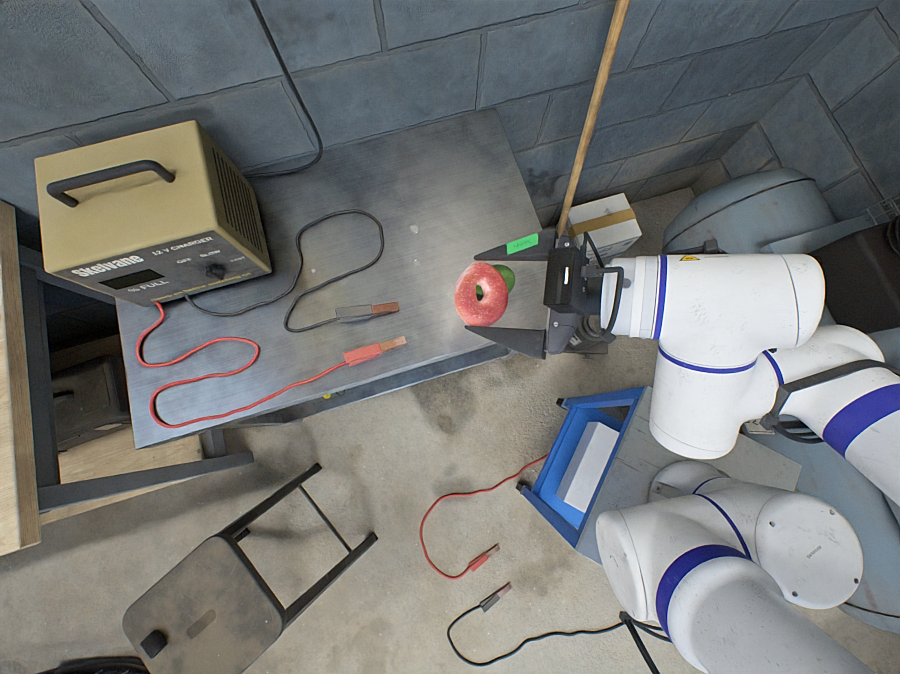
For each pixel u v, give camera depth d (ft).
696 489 2.415
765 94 4.117
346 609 4.651
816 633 1.312
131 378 2.604
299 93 2.478
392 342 2.622
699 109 4.012
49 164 2.131
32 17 1.732
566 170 4.373
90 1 1.740
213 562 2.818
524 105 3.190
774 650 1.284
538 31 2.572
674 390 1.500
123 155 2.149
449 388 5.226
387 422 5.120
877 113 3.537
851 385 1.348
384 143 3.012
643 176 5.107
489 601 4.585
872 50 3.445
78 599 4.637
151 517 4.839
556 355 5.340
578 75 3.053
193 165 2.141
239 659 2.691
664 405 1.570
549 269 1.406
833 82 3.791
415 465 5.010
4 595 4.636
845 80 3.695
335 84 2.494
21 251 2.749
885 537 3.189
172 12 1.870
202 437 5.050
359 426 5.105
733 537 1.886
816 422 1.429
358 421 5.118
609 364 5.323
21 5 1.684
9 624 4.572
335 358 2.650
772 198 3.626
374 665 4.532
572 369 5.302
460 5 2.254
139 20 1.861
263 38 2.103
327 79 2.445
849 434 1.317
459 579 4.735
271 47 1.965
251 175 2.867
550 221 5.590
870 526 3.246
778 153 4.499
